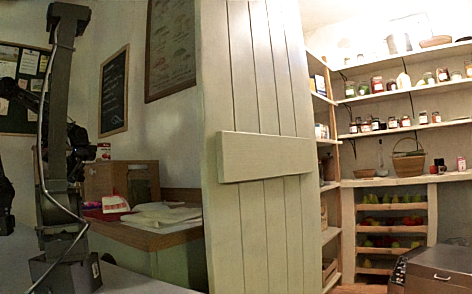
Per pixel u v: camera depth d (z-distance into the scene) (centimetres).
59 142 41.4
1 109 159.6
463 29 165.7
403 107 204.2
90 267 39.8
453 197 173.2
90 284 38.7
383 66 206.8
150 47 154.5
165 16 146.7
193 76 127.8
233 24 66.1
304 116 88.4
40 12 184.8
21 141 171.7
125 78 170.2
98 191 120.5
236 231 58.4
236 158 58.1
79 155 107.4
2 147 159.3
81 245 38.3
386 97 199.9
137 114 160.8
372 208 185.6
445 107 180.5
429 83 178.4
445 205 177.1
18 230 80.4
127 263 64.6
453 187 173.9
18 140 169.8
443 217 177.2
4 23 159.9
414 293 117.5
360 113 229.4
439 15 178.9
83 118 214.8
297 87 87.3
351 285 187.1
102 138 193.8
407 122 185.5
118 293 39.6
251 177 61.1
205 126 55.3
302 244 79.5
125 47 174.8
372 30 220.8
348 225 196.4
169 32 142.9
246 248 60.2
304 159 80.8
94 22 226.9
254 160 62.6
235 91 63.5
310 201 85.4
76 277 35.4
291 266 73.6
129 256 63.7
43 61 187.8
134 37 170.3
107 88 191.1
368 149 223.7
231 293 54.9
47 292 34.4
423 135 192.7
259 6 76.8
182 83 131.8
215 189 55.3
